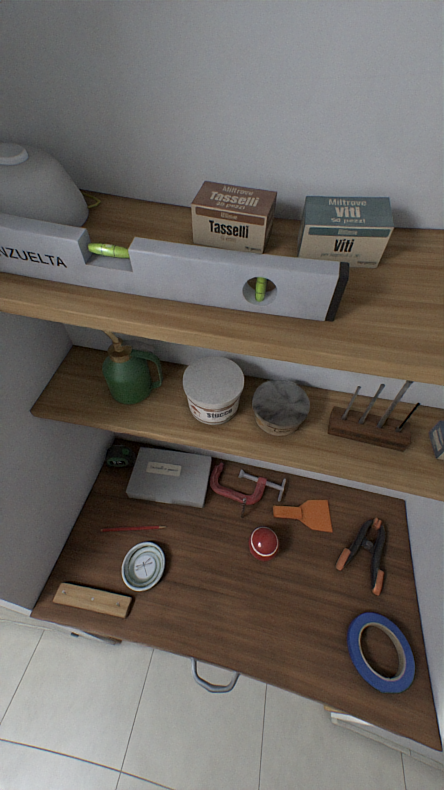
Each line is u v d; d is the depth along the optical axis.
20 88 0.456
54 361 0.744
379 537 0.926
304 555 0.918
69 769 1.379
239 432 0.667
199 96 0.416
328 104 0.399
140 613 0.852
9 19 0.417
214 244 0.448
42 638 1.564
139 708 1.446
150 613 0.851
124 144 0.468
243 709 1.442
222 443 0.654
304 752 1.392
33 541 0.805
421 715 0.775
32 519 0.783
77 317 0.387
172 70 0.407
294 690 0.785
